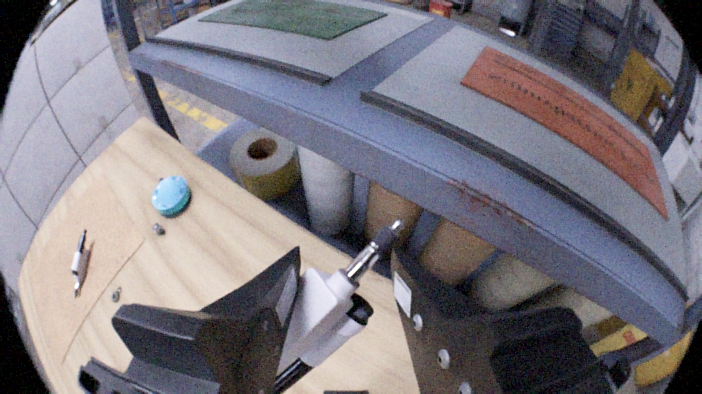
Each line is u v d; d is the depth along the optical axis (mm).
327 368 298
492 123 276
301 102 277
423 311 83
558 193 214
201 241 389
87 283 306
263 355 76
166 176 462
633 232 197
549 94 336
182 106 1973
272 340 84
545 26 2139
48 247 320
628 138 308
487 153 237
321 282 111
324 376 291
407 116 262
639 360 189
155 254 365
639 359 189
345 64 330
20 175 462
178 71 350
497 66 366
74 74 682
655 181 251
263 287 84
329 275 125
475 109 289
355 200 722
